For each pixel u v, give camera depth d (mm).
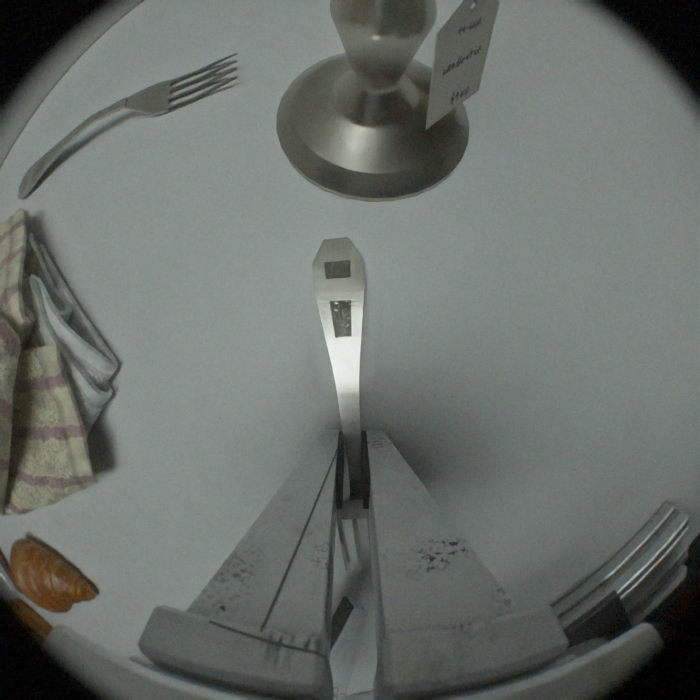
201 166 115
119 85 104
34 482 96
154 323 125
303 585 51
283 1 97
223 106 110
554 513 139
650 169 108
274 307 124
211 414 131
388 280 122
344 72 91
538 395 128
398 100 87
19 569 115
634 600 127
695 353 124
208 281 122
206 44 102
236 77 101
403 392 129
